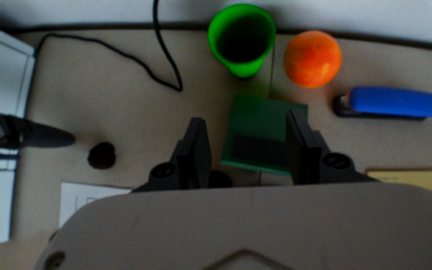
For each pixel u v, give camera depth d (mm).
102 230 54
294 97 380
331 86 372
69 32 465
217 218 52
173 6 388
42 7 415
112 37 446
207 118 399
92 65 446
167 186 87
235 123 328
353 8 325
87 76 446
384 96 303
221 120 395
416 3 281
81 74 449
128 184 410
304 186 57
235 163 306
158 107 415
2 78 393
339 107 360
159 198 60
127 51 437
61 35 459
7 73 402
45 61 468
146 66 421
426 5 278
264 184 374
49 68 464
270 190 57
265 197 56
